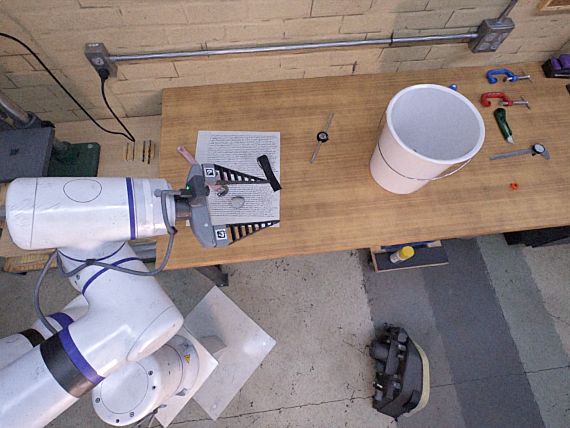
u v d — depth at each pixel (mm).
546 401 1574
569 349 1672
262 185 1010
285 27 982
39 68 1017
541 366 1636
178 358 804
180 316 464
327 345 1650
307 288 1764
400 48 1117
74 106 1196
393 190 995
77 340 391
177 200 462
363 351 1643
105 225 393
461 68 1236
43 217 355
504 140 1104
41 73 1036
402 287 1779
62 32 911
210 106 1131
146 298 442
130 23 909
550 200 1015
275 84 1179
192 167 508
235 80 1168
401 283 1788
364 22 999
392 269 1685
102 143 1233
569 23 1101
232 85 1172
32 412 353
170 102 1134
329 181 1022
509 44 1160
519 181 1040
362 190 1012
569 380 1614
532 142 1103
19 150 913
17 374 360
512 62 1253
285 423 1510
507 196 1017
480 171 1051
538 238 1667
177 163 1034
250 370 1581
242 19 939
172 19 913
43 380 362
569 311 1750
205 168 523
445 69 1232
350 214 978
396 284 1785
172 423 1498
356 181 1024
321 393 1563
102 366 399
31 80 1058
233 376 1568
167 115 1110
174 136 1076
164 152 1050
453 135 906
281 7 918
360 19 987
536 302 1765
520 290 1789
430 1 957
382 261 1693
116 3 851
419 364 1368
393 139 811
